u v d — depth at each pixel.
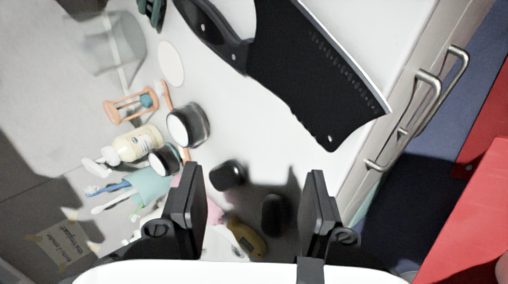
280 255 0.565
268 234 0.492
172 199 0.112
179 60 0.385
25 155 0.449
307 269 0.069
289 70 0.289
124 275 0.064
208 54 0.351
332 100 0.282
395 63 0.240
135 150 0.511
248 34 0.303
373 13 0.227
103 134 0.532
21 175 0.462
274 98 0.335
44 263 0.604
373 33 0.235
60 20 0.383
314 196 0.111
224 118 0.408
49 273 0.631
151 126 0.529
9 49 0.361
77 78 0.441
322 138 0.317
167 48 0.383
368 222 1.357
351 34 0.245
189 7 0.302
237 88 0.358
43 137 0.454
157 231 0.095
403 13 0.216
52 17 0.375
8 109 0.397
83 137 0.505
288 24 0.261
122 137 0.498
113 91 0.498
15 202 0.481
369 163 0.428
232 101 0.378
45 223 0.549
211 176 0.482
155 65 0.424
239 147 0.429
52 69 0.409
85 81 0.453
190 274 0.066
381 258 1.461
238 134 0.412
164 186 0.610
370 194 1.120
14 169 0.449
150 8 0.360
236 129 0.408
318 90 0.284
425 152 0.993
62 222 0.576
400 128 0.500
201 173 0.119
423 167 1.031
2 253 0.517
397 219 1.245
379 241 1.393
